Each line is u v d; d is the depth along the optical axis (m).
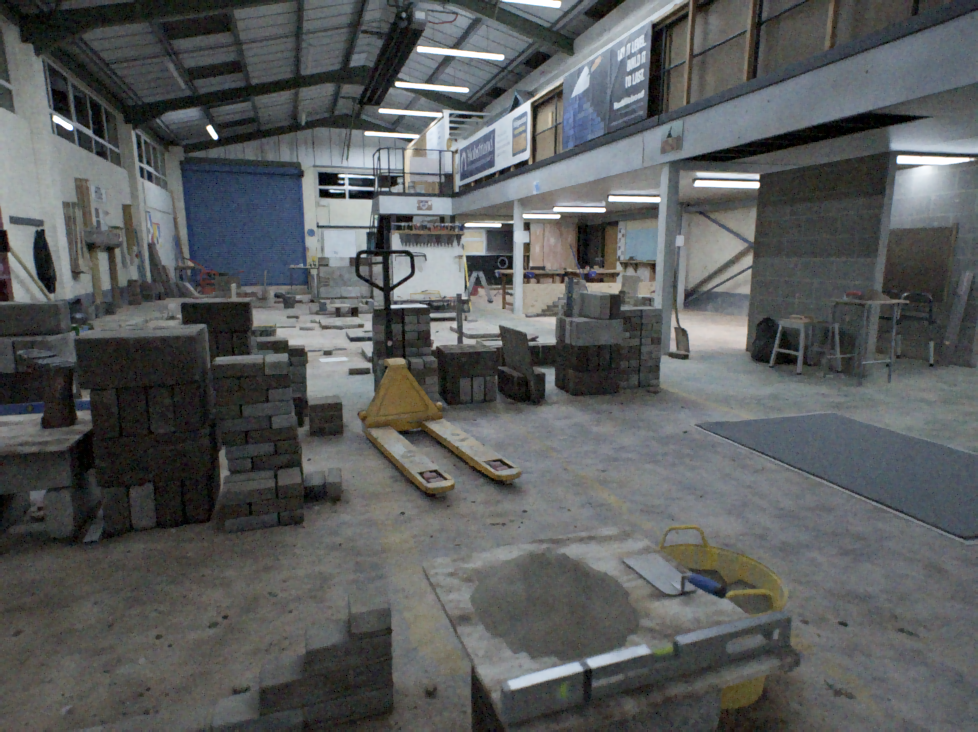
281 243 22.631
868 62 4.523
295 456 2.921
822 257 6.429
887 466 3.487
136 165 15.551
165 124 18.524
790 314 6.868
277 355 2.951
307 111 21.465
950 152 6.734
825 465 3.495
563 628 1.196
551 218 17.143
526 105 10.726
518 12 12.068
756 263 7.321
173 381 2.623
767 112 5.448
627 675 1.070
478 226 21.777
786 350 6.268
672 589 1.387
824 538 2.622
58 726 1.612
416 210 15.706
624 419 4.461
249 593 2.199
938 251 6.678
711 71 6.341
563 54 12.718
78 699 1.703
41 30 9.710
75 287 11.186
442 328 9.847
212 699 1.690
